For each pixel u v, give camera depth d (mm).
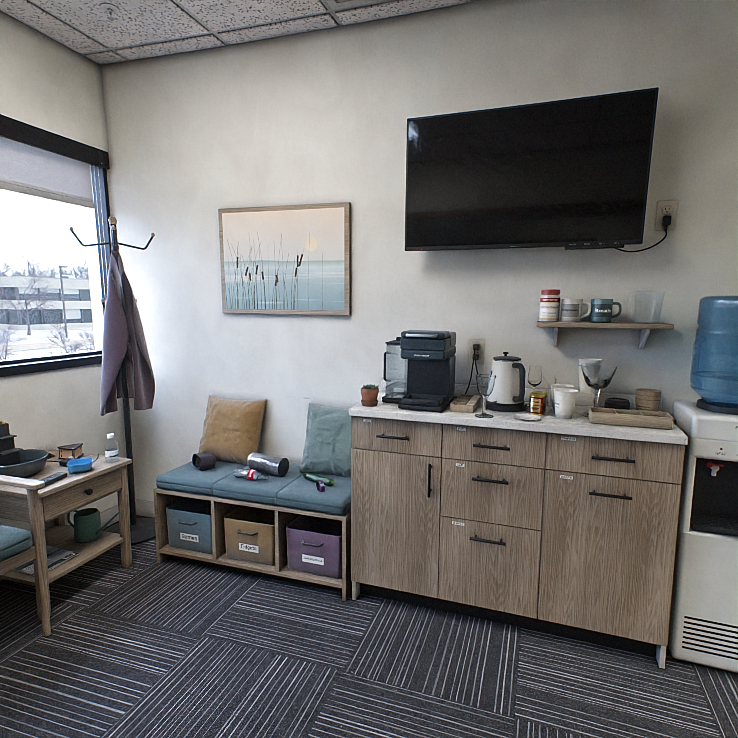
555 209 2092
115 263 2625
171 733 1633
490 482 1989
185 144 2752
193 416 2993
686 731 1667
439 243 2261
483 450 2018
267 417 2831
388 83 2365
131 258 2973
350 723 1667
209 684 1830
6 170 2462
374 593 2360
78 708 1735
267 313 2710
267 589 2411
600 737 1633
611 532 1907
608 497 1893
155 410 3076
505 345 2359
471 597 2123
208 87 2661
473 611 2214
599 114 1998
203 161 2732
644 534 1871
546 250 2246
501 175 2140
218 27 2416
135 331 2744
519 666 1928
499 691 1806
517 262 2291
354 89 2419
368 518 2226
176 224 2842
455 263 2380
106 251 2993
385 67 2360
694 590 1906
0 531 1970
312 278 2597
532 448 1956
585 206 2056
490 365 2394
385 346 2549
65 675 1883
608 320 2099
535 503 1982
